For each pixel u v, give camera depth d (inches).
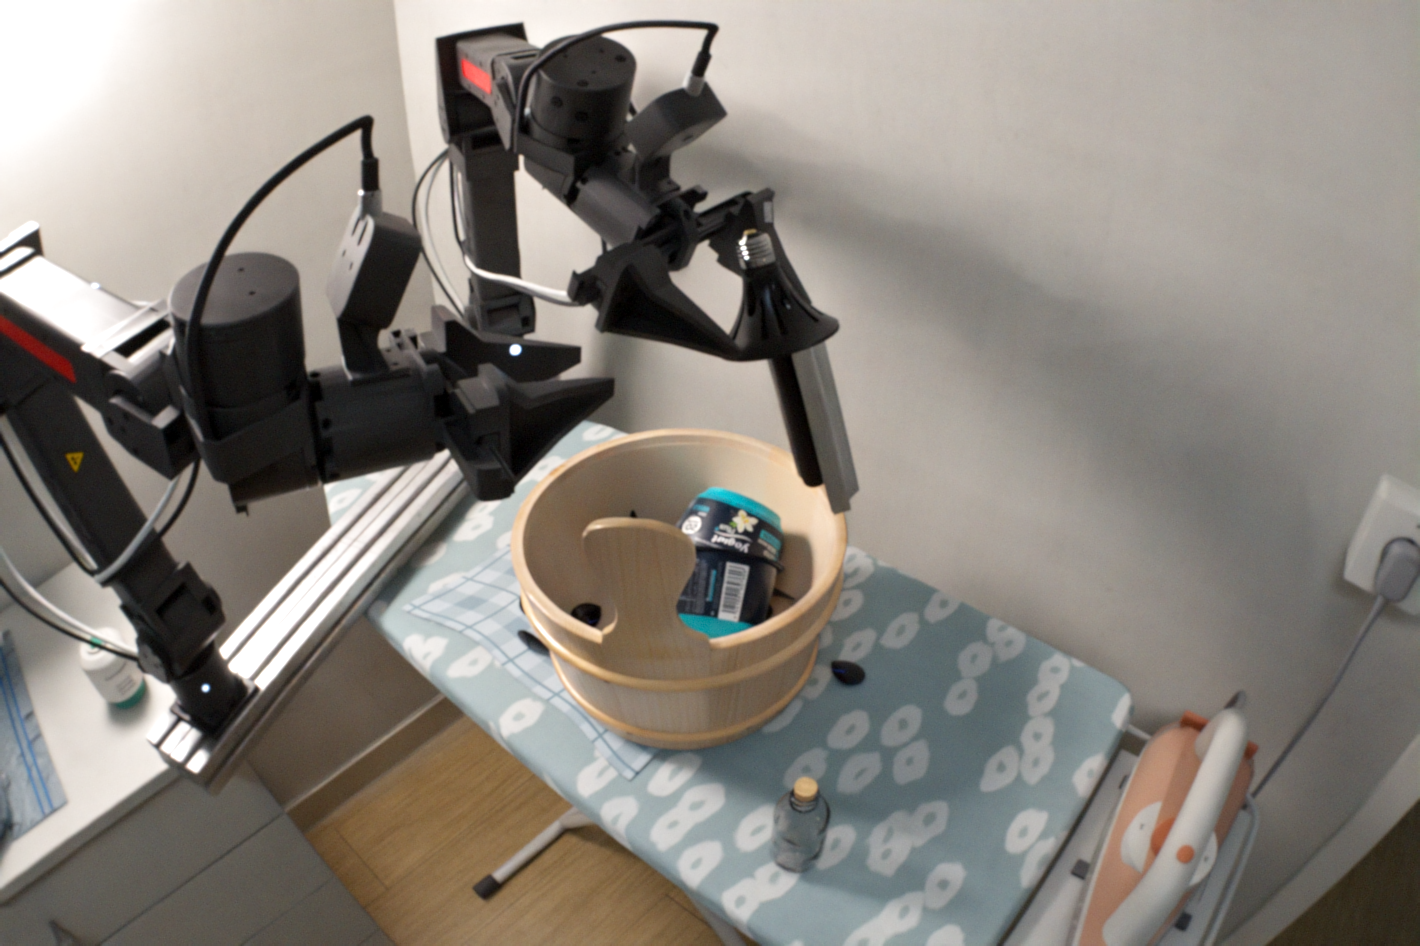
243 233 39.66
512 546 25.67
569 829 60.55
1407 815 51.10
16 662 31.04
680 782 25.69
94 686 28.41
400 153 45.31
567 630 23.12
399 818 60.67
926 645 29.88
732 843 23.86
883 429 33.09
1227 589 25.30
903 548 35.43
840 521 26.20
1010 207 24.82
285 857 35.03
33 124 27.19
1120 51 19.59
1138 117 20.33
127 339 14.39
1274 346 20.61
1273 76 16.71
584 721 27.62
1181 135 19.68
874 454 34.04
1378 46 13.82
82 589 35.46
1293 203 18.17
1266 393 21.45
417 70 41.68
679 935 53.34
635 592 20.48
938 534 33.72
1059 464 28.21
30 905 23.01
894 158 26.76
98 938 26.40
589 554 19.82
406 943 51.84
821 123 27.91
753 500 27.80
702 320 19.28
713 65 29.51
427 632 30.87
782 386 21.28
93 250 32.87
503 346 17.78
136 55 30.05
